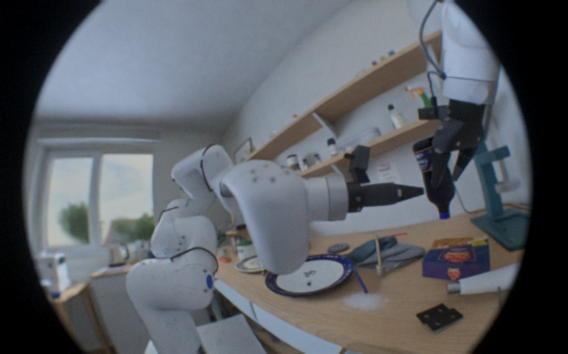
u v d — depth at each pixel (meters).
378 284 0.243
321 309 0.228
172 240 0.241
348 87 0.544
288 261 0.157
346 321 0.175
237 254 0.864
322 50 0.810
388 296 0.193
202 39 0.734
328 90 0.829
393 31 0.445
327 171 0.807
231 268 0.599
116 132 1.091
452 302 0.100
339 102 0.650
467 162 0.136
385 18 0.445
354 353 0.155
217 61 0.970
